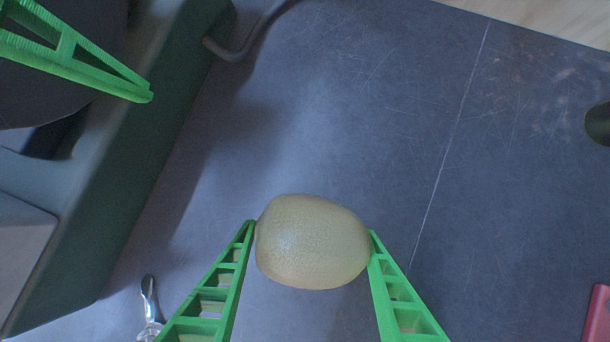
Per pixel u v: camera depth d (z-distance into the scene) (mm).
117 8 227
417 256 325
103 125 257
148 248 344
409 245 327
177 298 332
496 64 361
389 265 107
